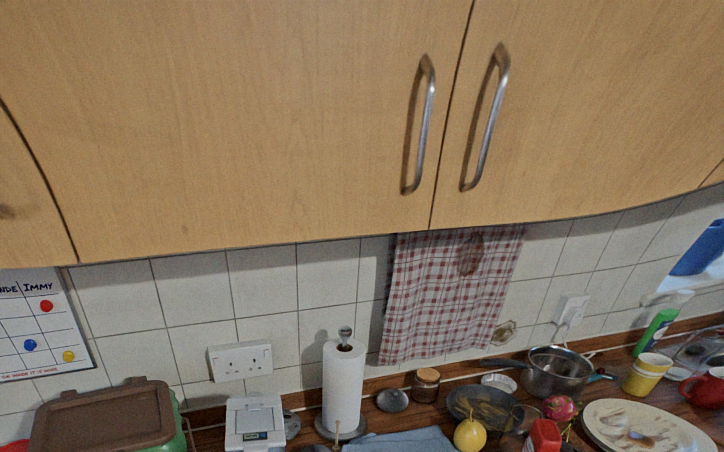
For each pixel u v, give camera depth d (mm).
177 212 496
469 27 485
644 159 659
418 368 1211
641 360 1168
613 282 1248
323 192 535
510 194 617
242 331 966
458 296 1014
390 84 484
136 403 827
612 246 1158
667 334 1480
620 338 1413
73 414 800
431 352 1093
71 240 488
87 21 400
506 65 492
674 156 676
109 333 873
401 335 1023
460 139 546
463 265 961
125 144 442
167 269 830
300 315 987
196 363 980
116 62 412
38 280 764
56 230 470
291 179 513
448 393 1150
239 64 433
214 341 960
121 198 470
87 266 780
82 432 760
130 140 441
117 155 446
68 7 396
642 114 617
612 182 663
